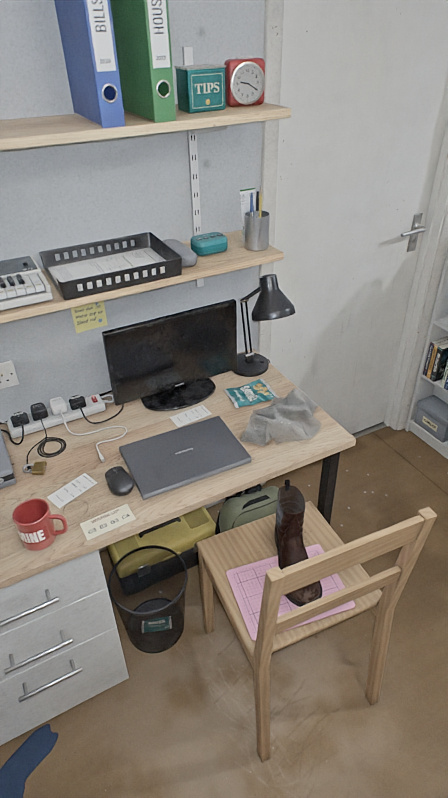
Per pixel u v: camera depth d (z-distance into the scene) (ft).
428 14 5.589
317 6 5.020
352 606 4.716
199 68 4.043
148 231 5.117
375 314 7.591
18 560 4.059
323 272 6.727
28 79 4.070
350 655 5.880
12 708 4.894
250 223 4.887
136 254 4.964
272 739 5.238
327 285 6.873
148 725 5.363
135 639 6.073
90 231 4.861
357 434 8.873
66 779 5.024
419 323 7.788
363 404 8.577
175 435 5.100
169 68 3.733
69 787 4.974
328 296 6.982
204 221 5.337
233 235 5.393
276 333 6.892
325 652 5.911
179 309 5.735
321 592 4.747
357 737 5.240
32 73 4.063
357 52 5.433
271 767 5.053
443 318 7.738
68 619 4.619
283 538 4.963
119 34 3.938
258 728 4.841
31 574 4.020
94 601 4.658
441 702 5.486
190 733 5.296
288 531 4.893
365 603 4.750
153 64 3.670
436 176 6.735
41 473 4.785
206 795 4.893
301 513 4.833
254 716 5.405
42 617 4.450
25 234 4.618
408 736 5.243
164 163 4.857
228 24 4.521
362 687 5.610
